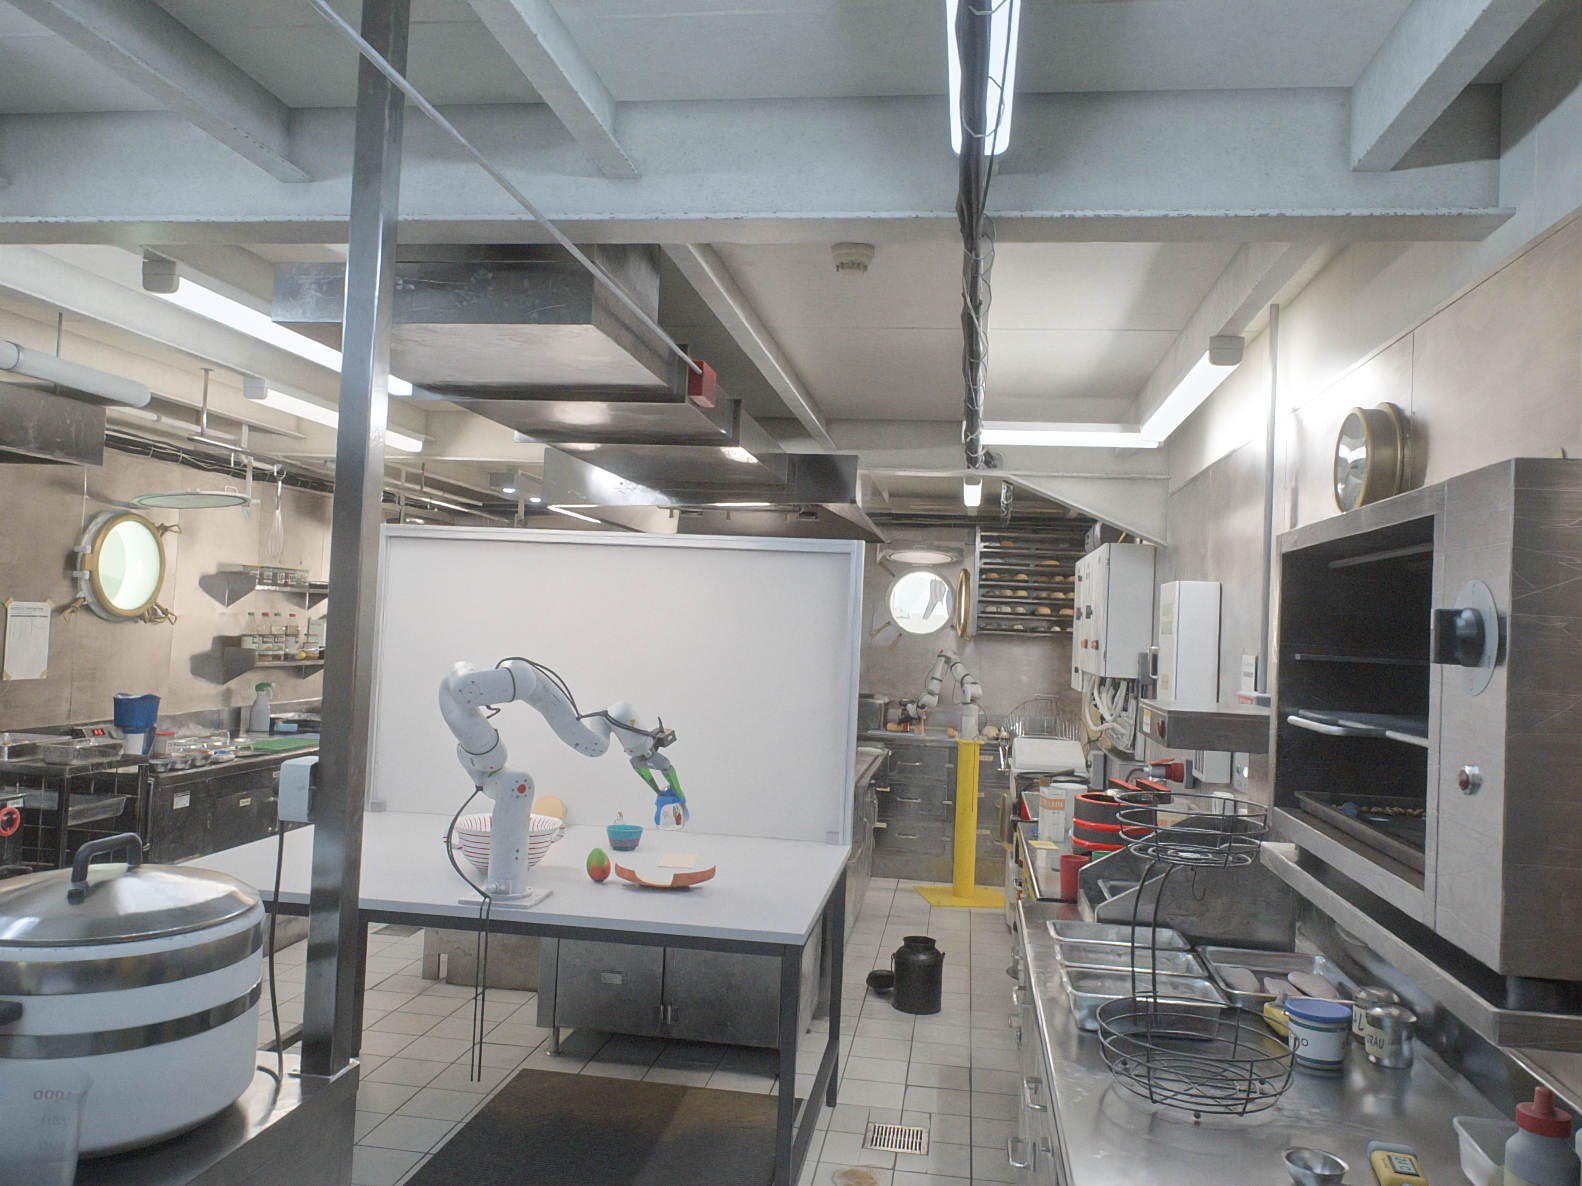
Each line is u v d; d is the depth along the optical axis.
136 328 3.526
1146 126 1.946
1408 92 1.643
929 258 2.878
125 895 1.434
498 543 4.151
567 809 4.078
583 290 2.236
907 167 2.000
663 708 4.045
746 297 3.295
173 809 4.496
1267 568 3.091
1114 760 5.290
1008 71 1.468
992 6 1.310
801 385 4.383
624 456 4.030
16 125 2.249
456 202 2.114
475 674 2.797
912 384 4.359
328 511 6.749
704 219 1.989
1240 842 2.848
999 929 6.301
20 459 3.670
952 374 4.160
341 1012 1.662
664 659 4.052
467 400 2.950
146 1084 1.373
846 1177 3.376
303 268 2.320
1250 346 3.540
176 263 2.695
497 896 2.906
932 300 3.241
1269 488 3.098
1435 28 1.552
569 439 3.612
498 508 8.502
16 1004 1.309
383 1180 3.238
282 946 5.348
